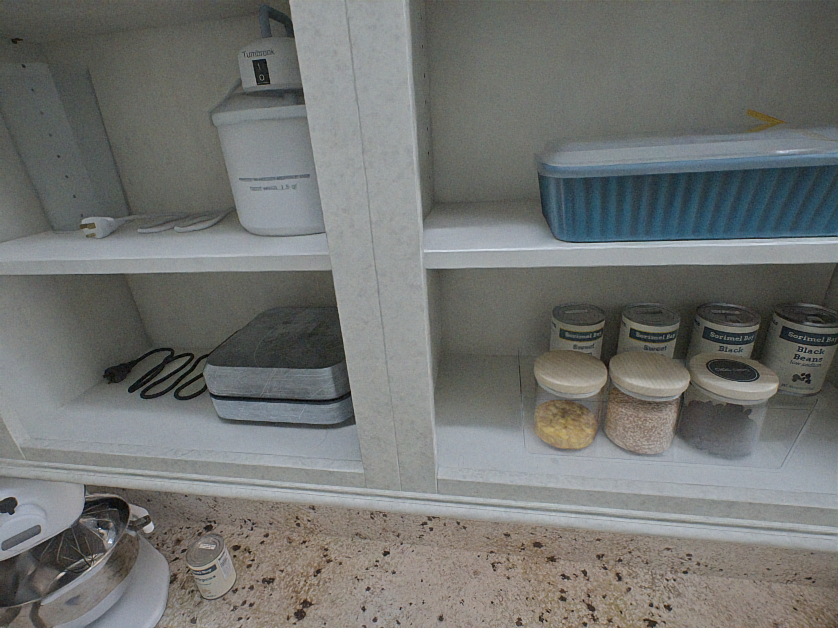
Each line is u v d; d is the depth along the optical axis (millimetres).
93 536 959
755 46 521
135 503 1107
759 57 525
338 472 528
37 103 662
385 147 358
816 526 442
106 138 711
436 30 569
